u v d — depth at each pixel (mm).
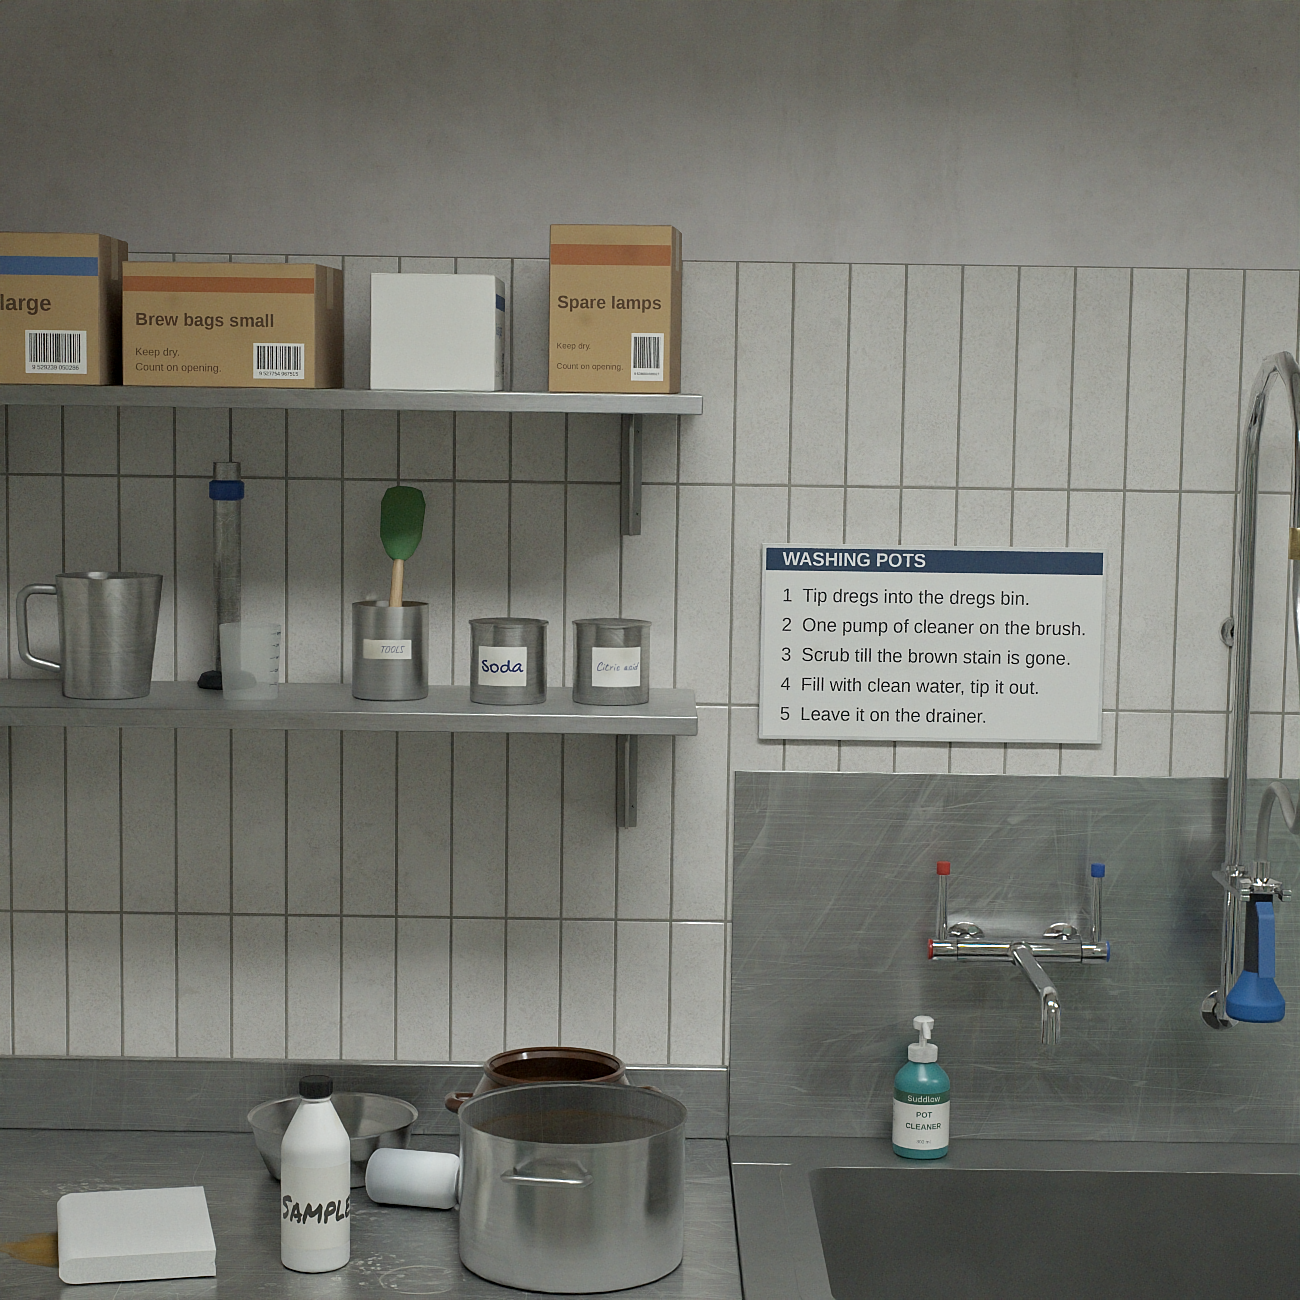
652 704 3072
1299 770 3247
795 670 3224
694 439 3205
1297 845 3250
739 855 3251
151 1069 3263
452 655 3233
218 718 2967
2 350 2955
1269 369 3031
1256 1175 3164
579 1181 2655
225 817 3253
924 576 3212
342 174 3171
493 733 3242
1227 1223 3170
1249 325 3190
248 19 3152
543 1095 2924
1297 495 2894
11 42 3155
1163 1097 3283
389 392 2930
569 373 3001
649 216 3177
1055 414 3202
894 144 3168
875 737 3233
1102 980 3268
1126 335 3192
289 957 3271
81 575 3113
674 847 3257
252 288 2955
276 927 3267
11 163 3170
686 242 3180
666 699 3121
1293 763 3246
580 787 3249
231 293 2957
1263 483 3210
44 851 3257
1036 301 3187
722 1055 3285
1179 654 3232
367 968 3272
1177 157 3169
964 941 3210
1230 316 3189
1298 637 2893
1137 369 3196
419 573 3221
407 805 3251
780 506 3213
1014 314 3189
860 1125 3287
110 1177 3081
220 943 3269
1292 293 3186
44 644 3230
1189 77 3160
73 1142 3218
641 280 2983
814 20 3153
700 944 3269
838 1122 3287
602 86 3161
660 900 3264
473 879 3261
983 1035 3275
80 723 2968
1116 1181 3165
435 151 3168
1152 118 3165
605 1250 2709
